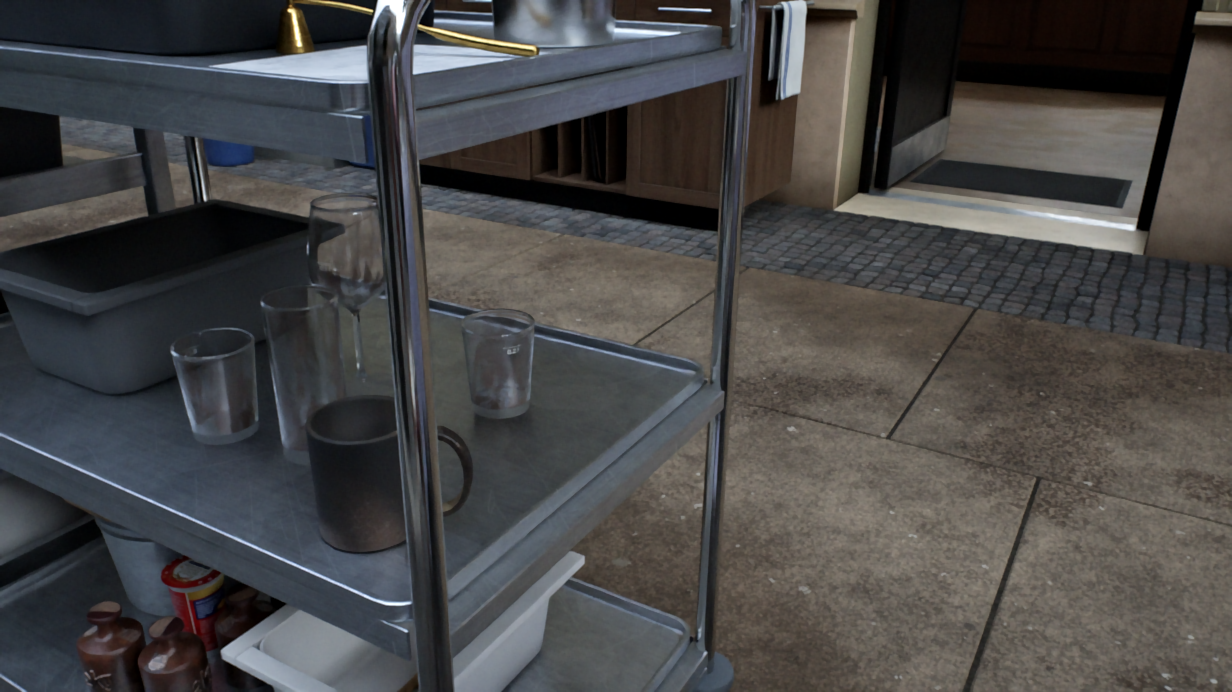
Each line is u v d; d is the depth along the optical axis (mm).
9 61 673
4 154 1280
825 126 3765
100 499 822
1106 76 7069
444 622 641
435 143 540
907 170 4376
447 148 550
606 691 1082
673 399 963
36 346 1007
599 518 821
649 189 3564
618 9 3388
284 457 865
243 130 574
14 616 1192
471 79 590
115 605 1043
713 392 1018
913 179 4370
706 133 3379
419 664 653
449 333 1143
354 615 683
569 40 813
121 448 878
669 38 800
